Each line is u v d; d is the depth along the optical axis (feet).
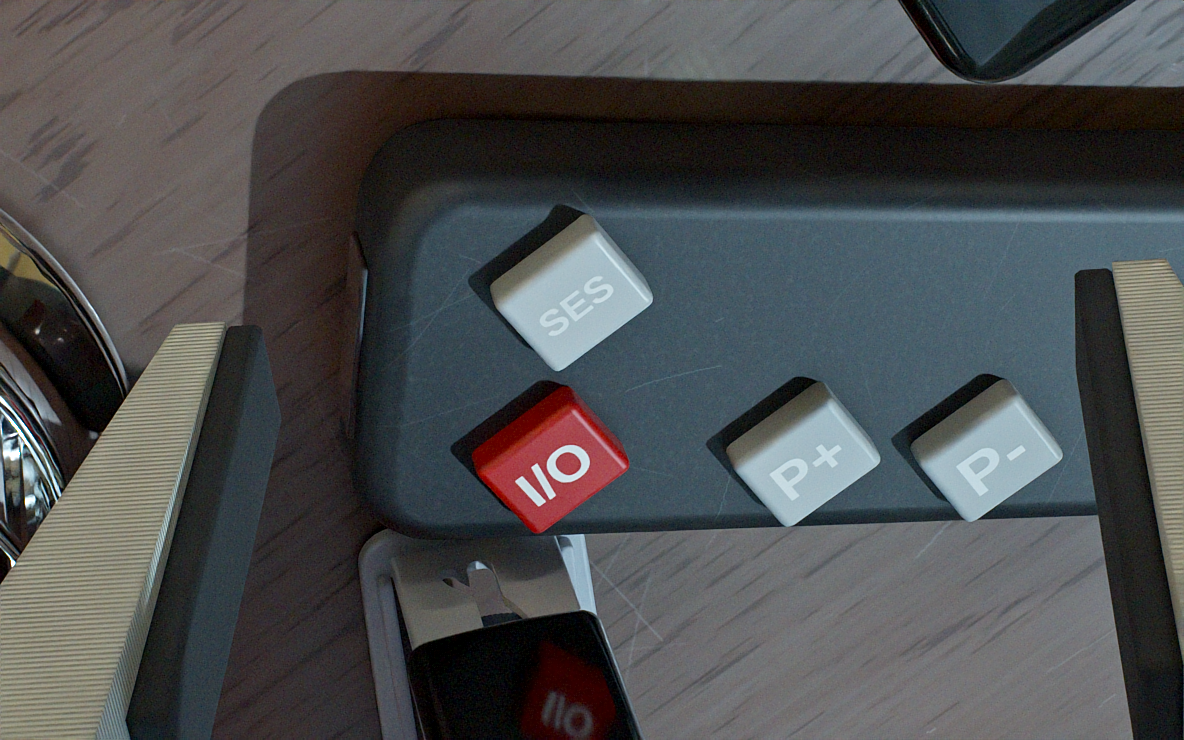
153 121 1.106
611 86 1.140
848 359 1.152
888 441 1.178
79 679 0.437
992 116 1.185
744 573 1.281
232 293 1.152
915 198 1.124
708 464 1.164
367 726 1.280
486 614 1.262
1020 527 1.301
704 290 1.120
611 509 1.166
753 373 1.146
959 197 1.128
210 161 1.119
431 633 1.178
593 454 1.132
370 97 1.120
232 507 0.492
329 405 1.189
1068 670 1.352
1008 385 1.170
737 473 1.155
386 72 1.116
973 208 1.130
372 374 1.117
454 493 1.145
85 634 0.446
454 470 1.139
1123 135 1.179
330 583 1.236
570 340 1.102
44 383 1.104
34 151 1.102
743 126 1.143
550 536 1.226
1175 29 1.182
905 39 1.157
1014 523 1.299
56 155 1.104
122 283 1.139
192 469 0.490
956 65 0.872
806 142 1.137
